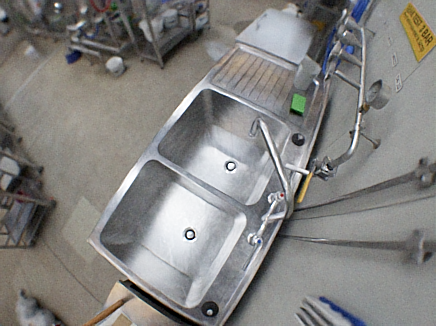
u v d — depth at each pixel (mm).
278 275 512
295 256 488
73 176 1630
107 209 674
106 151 1734
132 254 735
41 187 1562
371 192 282
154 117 1876
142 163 748
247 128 1030
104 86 2058
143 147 1753
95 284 1274
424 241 125
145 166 761
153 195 967
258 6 2852
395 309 126
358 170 395
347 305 204
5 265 1189
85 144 1762
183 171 739
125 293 561
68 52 2143
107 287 1275
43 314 954
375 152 348
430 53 209
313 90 918
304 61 2117
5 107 2038
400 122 284
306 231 516
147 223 964
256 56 1000
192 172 1073
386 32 445
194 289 737
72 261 1329
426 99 214
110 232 707
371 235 248
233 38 2389
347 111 634
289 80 936
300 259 450
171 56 2230
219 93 893
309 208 542
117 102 1956
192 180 727
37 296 1135
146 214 981
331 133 727
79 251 1370
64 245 1376
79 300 1196
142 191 833
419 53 245
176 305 557
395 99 324
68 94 2038
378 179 300
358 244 241
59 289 1207
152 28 1579
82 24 1547
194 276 872
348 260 271
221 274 604
